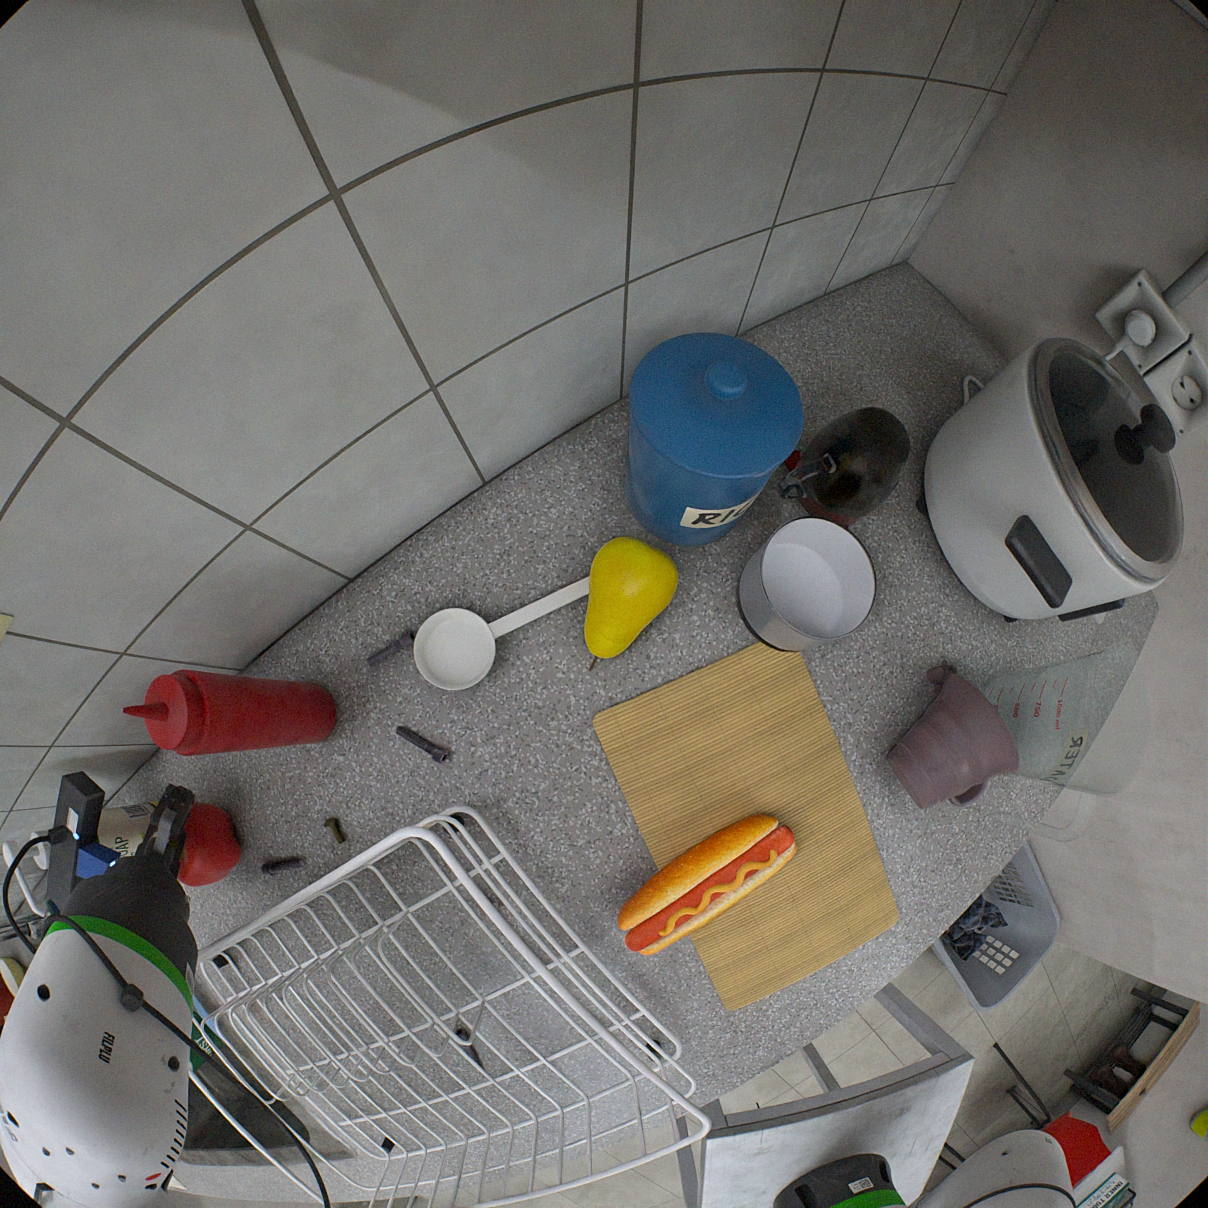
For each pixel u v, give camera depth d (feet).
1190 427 0.830
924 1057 3.300
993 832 1.188
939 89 0.656
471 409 1.062
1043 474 0.841
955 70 0.582
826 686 1.291
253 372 0.590
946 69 0.578
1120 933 2.101
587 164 0.618
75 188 0.174
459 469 1.247
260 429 0.692
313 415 0.758
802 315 1.553
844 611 1.264
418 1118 0.970
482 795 1.230
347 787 1.225
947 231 1.390
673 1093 0.703
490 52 0.352
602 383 1.313
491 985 1.111
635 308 1.081
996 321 1.493
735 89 0.561
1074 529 0.811
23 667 0.541
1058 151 0.718
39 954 0.281
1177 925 1.421
